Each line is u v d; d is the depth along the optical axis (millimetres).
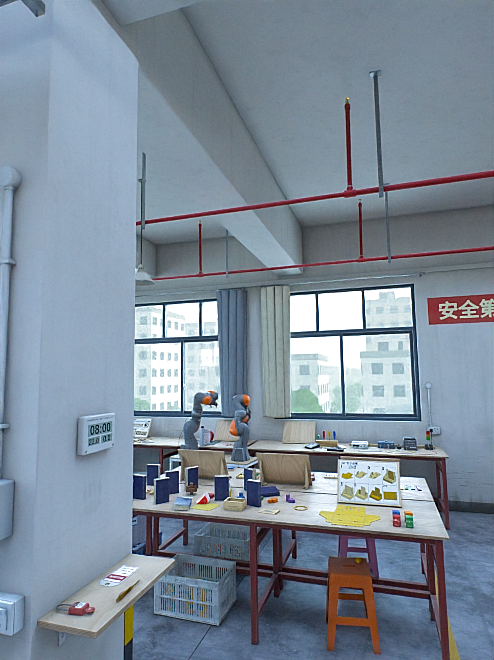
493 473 5136
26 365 1253
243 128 3517
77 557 1350
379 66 2928
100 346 1508
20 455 1229
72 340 1372
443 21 2559
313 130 3689
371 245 5832
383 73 2997
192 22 2539
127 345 1670
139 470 6607
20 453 1230
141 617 3037
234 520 2823
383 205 5376
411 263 5650
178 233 6321
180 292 6565
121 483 1592
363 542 4314
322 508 2952
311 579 3210
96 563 1436
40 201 1294
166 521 5021
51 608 1237
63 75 1387
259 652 2636
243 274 6374
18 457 1231
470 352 5334
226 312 6191
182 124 2400
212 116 2832
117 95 1681
